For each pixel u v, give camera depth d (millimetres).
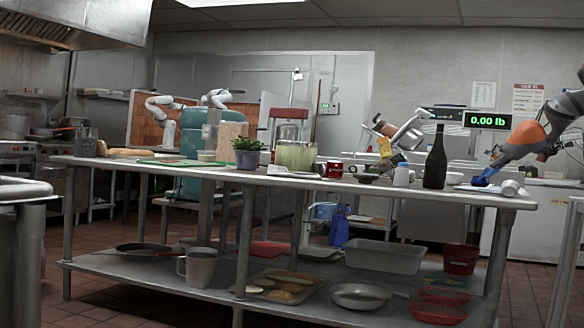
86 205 4327
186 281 2180
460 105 4289
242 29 5589
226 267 2553
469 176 2332
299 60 5343
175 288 2125
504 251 1639
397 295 2205
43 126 4526
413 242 4652
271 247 3185
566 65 4370
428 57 4844
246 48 5573
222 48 5685
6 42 4135
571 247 1471
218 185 3336
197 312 2405
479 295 2359
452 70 4762
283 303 2014
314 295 2168
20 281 877
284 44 5404
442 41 4790
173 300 2557
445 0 3919
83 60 5029
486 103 4648
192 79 5839
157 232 4340
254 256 2949
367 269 2796
